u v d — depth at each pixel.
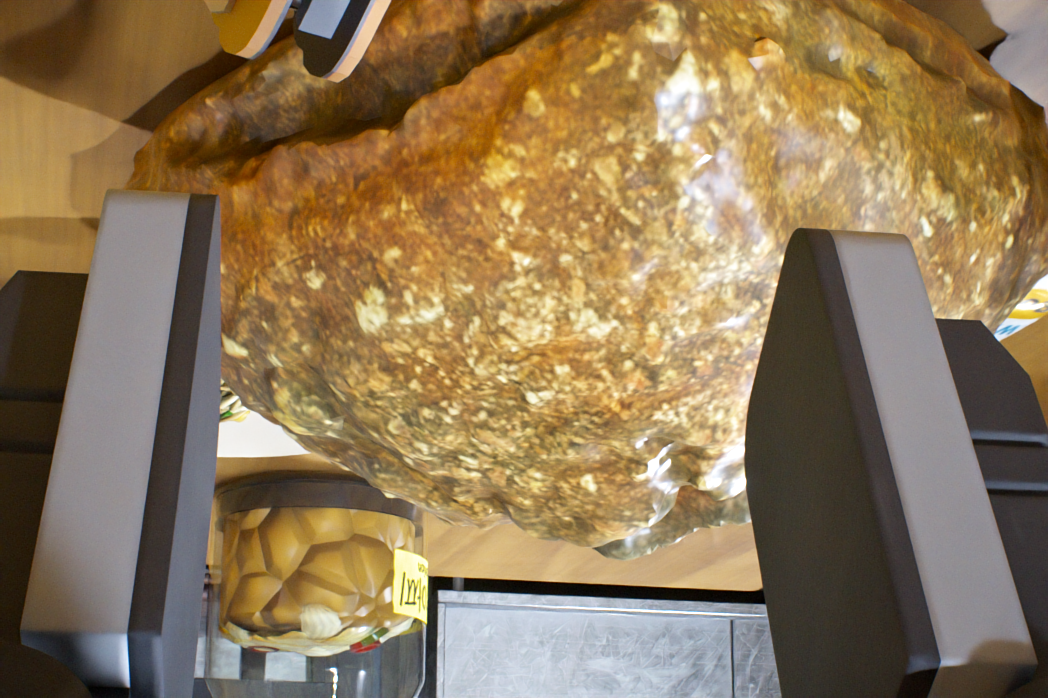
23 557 0.099
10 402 0.107
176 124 0.383
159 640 0.091
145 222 0.113
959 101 0.339
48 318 0.112
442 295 0.327
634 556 0.398
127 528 0.095
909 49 0.342
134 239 0.112
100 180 0.444
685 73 0.296
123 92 0.397
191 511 0.108
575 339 0.322
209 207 0.115
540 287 0.317
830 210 0.320
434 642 4.522
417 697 4.696
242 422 0.579
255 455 0.581
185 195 0.116
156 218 0.114
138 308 0.108
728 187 0.305
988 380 0.117
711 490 0.353
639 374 0.327
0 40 0.373
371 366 0.343
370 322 0.337
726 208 0.307
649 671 4.624
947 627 0.096
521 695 4.537
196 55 0.380
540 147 0.307
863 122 0.319
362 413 0.353
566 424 0.338
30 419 0.106
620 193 0.304
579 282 0.314
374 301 0.334
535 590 5.148
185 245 0.112
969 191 0.340
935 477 0.104
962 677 0.095
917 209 0.331
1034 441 0.114
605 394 0.331
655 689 4.616
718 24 0.302
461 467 0.357
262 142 0.364
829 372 0.113
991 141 0.345
